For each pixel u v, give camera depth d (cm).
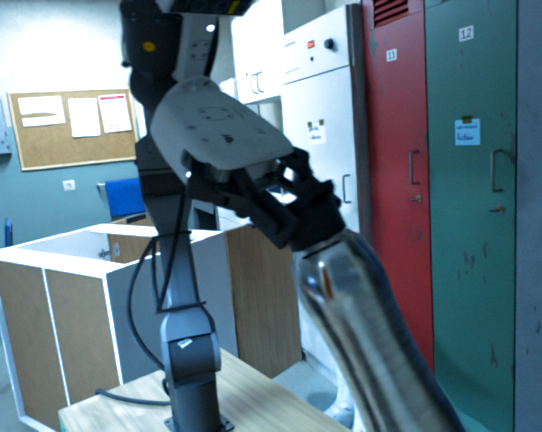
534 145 117.6
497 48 122.6
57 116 359.9
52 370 174.7
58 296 160.6
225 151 36.9
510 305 131.9
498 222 131.1
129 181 383.6
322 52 189.0
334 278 33.5
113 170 384.5
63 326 163.0
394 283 178.1
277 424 70.4
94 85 369.8
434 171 150.0
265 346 205.8
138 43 39.0
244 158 37.3
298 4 268.4
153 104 42.7
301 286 35.2
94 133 373.0
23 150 352.7
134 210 387.8
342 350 34.6
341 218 36.2
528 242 123.6
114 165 384.4
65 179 369.3
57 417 180.4
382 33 161.6
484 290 139.5
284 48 216.9
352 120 177.2
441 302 156.8
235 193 35.4
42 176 361.8
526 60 115.9
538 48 112.7
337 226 35.3
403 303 175.2
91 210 381.0
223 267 183.1
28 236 362.9
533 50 113.9
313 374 240.5
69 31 357.1
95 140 374.3
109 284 139.2
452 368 157.1
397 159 165.1
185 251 72.5
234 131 39.2
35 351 179.5
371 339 33.5
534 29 112.8
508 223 128.2
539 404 128.6
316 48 192.5
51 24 351.2
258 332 201.9
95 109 371.2
